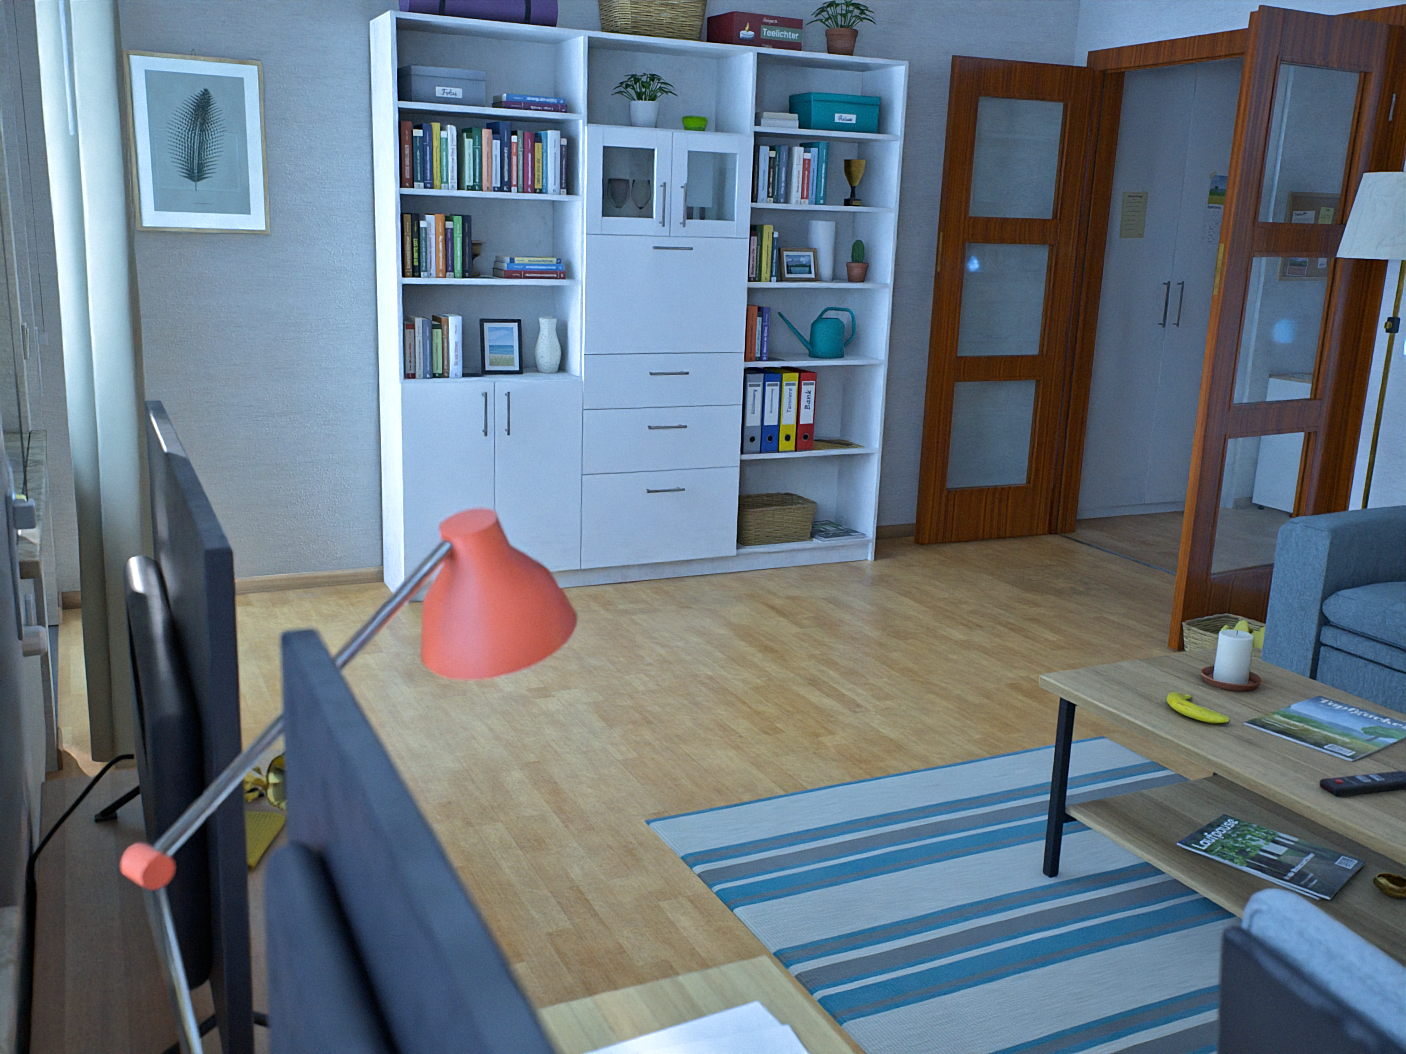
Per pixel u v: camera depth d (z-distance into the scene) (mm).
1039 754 3543
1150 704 2670
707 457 5061
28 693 2477
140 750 1594
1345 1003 796
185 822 834
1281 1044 821
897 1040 2290
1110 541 6016
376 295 4736
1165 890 2843
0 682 1544
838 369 5599
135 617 1579
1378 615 3584
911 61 5446
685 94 5034
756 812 3136
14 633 1886
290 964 531
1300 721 2595
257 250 4533
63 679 3874
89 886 1714
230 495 4677
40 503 2369
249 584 4763
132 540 3057
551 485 4812
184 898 1297
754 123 4942
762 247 5009
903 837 3037
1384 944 2349
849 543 5458
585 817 3098
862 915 2691
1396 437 4504
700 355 4951
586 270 4685
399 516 4644
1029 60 5688
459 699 3812
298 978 517
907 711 3839
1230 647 2769
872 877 2847
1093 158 5727
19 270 4089
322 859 612
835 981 2457
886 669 4192
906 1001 2403
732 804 3177
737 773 3370
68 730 3510
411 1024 447
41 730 2913
